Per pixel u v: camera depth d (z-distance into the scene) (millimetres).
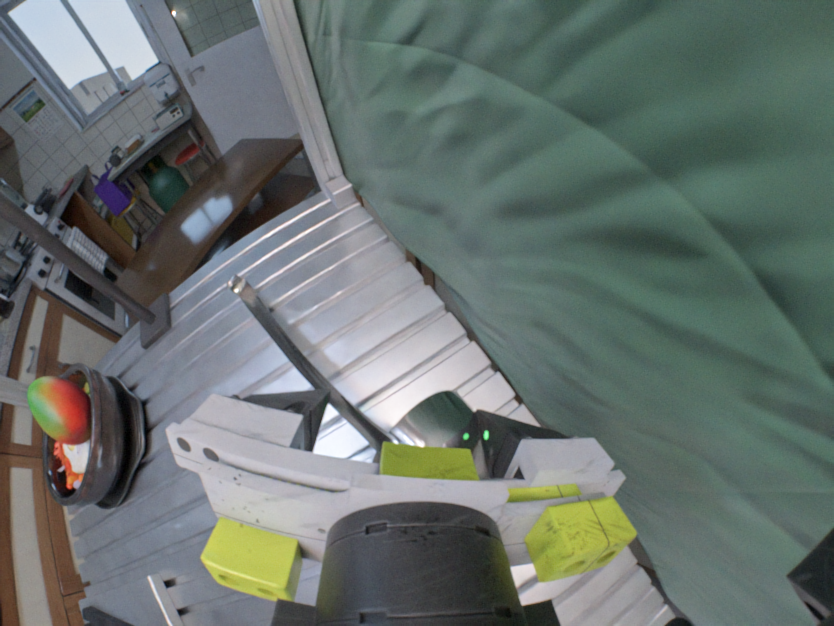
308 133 269
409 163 196
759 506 51
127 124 1143
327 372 258
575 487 99
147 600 129
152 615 121
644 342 90
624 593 141
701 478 82
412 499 69
